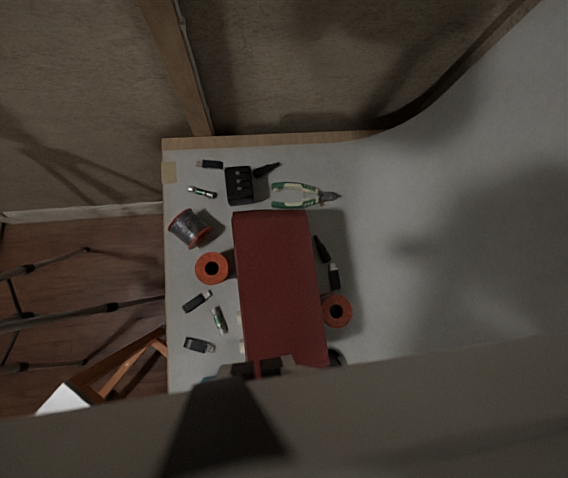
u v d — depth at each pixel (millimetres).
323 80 490
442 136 475
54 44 366
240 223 401
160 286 1196
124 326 1152
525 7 372
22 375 1083
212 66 432
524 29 327
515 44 339
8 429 59
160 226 1243
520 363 64
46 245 1180
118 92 468
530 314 347
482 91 391
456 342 464
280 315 384
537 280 335
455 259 463
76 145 625
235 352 511
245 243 396
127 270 1194
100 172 784
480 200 408
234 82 472
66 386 528
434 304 495
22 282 1144
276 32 382
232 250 545
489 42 428
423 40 422
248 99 522
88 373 595
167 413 59
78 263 1179
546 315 328
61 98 469
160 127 587
